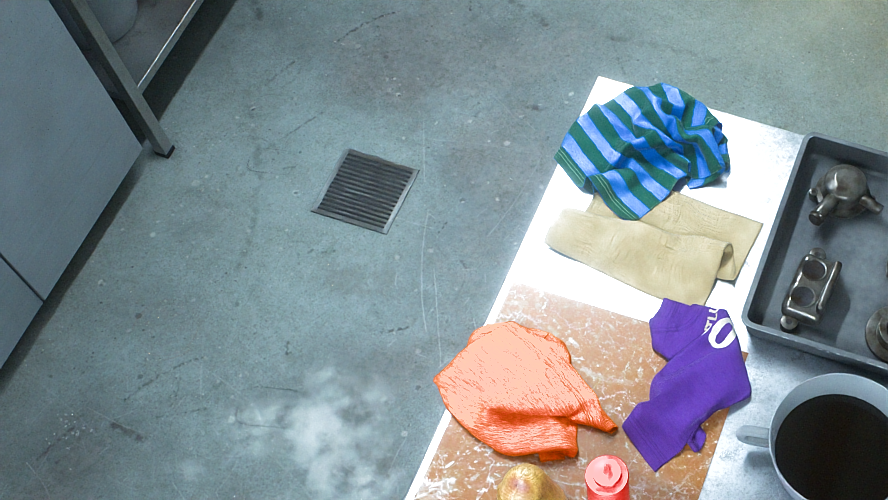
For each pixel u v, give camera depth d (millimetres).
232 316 2678
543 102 2965
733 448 1638
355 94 2950
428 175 2859
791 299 1700
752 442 1611
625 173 1795
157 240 2752
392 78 2976
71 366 2609
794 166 1785
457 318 2700
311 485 2518
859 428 1634
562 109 2958
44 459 2517
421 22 3055
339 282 2726
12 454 2518
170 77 2947
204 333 2657
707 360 1658
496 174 2869
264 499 2501
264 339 2657
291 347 2652
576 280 1738
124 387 2594
